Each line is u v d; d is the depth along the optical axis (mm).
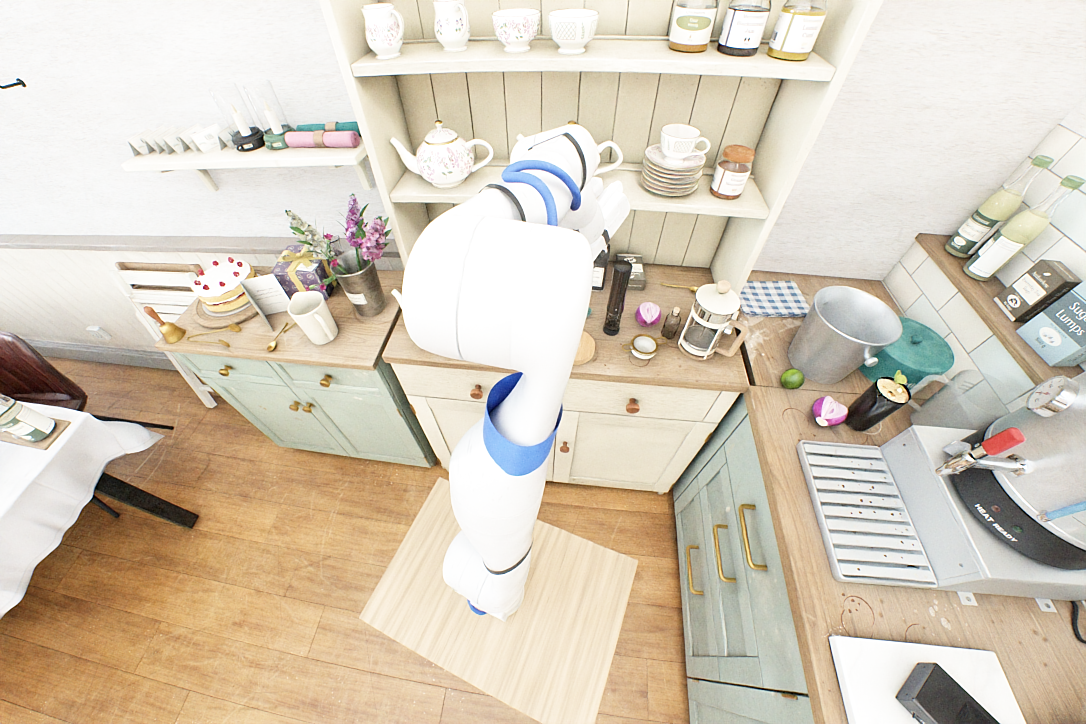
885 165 934
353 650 1368
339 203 1261
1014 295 824
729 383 973
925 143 879
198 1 846
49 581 1522
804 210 1064
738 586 946
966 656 578
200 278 1224
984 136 844
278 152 983
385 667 1334
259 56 931
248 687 1298
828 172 973
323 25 865
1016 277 872
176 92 1021
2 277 1765
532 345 212
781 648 734
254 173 1204
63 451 1111
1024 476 542
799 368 974
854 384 953
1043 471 519
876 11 566
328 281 965
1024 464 540
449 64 723
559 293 202
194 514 1665
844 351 847
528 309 203
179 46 927
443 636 697
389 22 707
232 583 1516
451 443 1515
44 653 1359
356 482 1782
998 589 617
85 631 1406
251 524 1668
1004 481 568
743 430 1017
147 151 1049
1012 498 560
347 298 1276
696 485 1332
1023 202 864
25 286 1800
